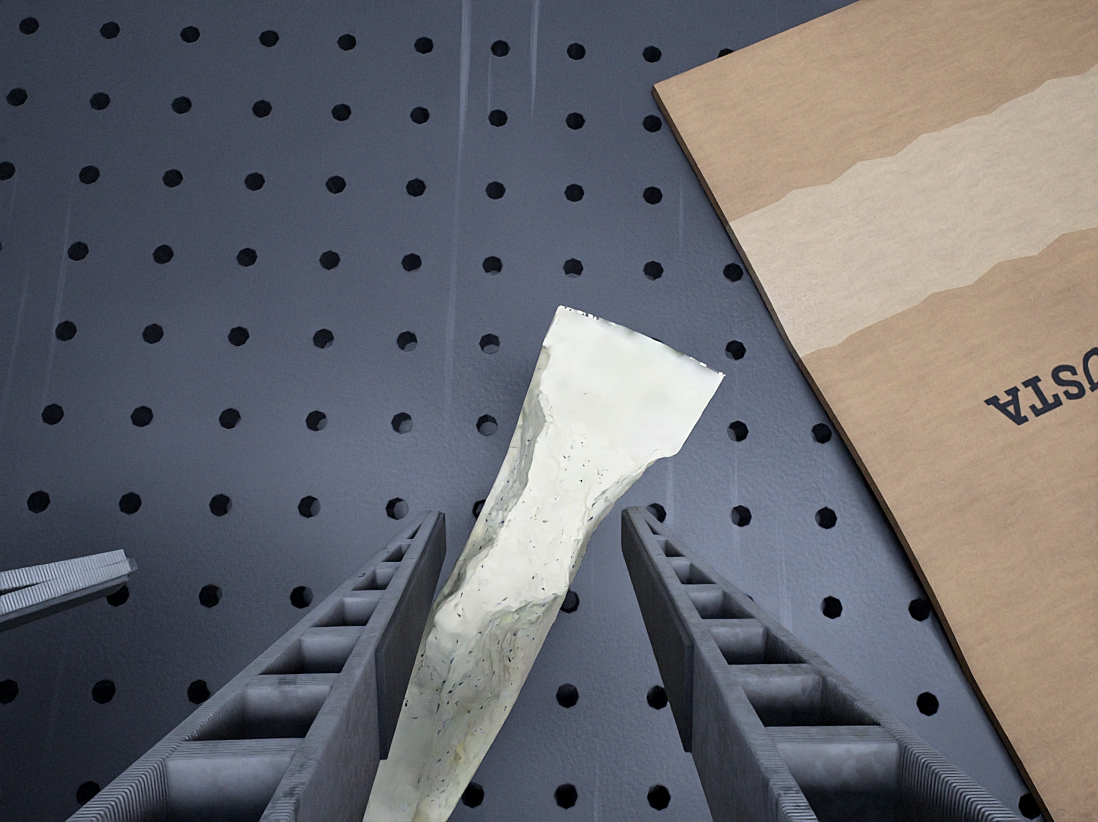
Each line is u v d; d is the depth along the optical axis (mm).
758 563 207
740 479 212
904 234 222
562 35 239
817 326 217
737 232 221
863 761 69
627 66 237
